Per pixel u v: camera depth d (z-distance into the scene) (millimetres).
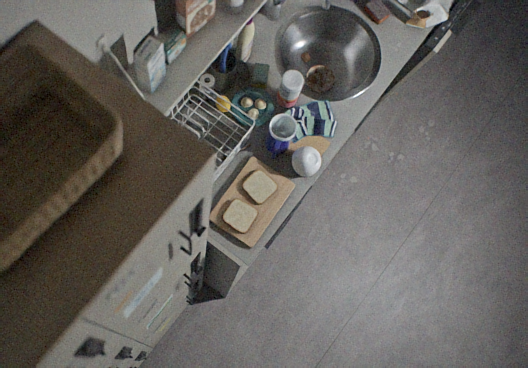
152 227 930
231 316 2685
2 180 948
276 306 2701
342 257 2768
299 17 2075
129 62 1475
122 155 958
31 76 934
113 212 936
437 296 2724
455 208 2841
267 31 2060
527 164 2909
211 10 1488
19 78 916
